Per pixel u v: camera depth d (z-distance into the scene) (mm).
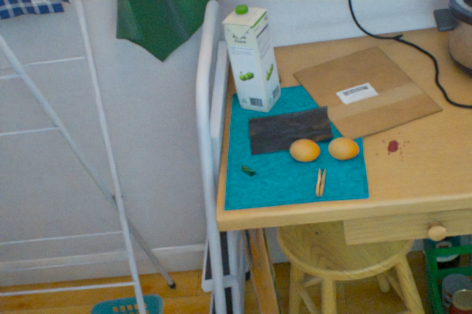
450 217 1527
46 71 2058
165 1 1887
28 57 2033
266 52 1703
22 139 2204
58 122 1620
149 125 2155
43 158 2245
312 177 1578
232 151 1684
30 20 1964
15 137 2201
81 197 2334
